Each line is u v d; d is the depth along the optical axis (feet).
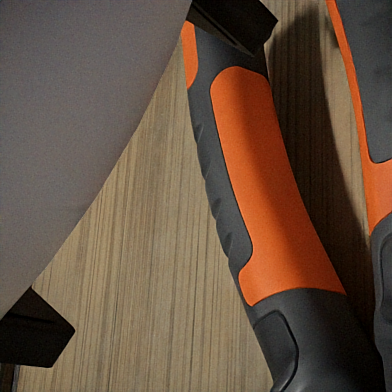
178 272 0.781
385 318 0.448
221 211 0.598
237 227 0.577
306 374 0.489
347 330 0.517
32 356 0.261
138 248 0.857
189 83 0.670
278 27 0.754
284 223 0.567
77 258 0.972
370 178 0.487
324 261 0.560
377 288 0.467
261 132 0.622
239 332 0.678
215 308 0.715
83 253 0.962
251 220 0.570
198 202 0.785
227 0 0.240
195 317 0.737
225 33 0.255
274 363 0.523
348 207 0.611
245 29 0.253
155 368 0.768
